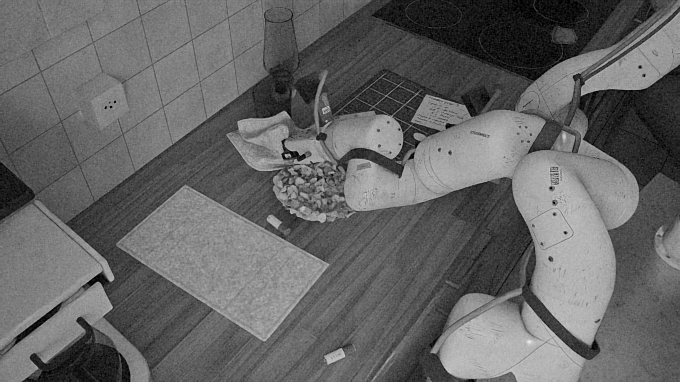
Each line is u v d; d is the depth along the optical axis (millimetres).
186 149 1220
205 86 1231
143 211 1105
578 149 729
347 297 986
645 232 1256
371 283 1006
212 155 1210
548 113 920
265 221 1094
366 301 982
